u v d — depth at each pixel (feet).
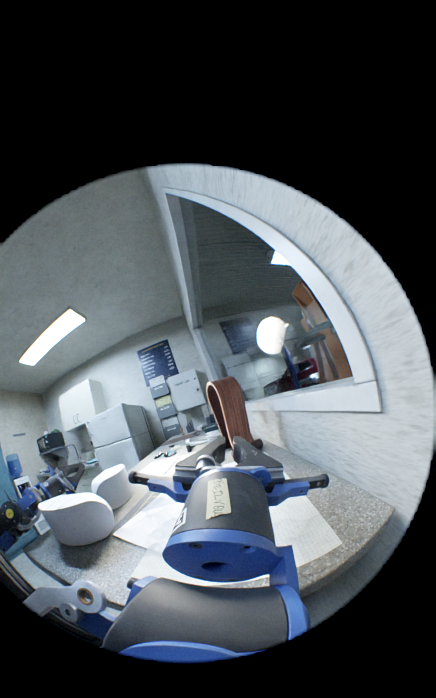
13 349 3.200
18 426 5.525
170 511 0.804
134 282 3.759
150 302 5.092
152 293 4.607
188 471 0.408
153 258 2.975
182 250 1.749
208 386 1.652
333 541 0.200
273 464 0.365
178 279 3.384
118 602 0.192
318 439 0.707
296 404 0.862
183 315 6.630
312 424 0.748
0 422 4.207
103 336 6.086
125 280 3.522
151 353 6.895
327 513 0.328
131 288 3.989
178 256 2.052
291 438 1.078
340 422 0.491
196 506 0.218
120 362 7.114
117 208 0.860
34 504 0.630
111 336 6.371
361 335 0.231
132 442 4.939
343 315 0.268
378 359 0.195
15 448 4.942
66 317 3.649
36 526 3.657
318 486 0.279
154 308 5.555
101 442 5.097
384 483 0.182
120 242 2.006
